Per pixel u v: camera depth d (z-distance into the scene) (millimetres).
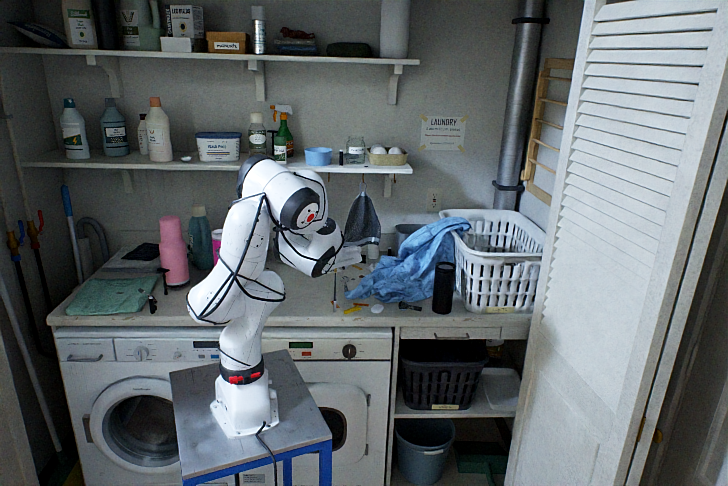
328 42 2147
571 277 1406
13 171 1938
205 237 2150
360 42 2153
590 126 1295
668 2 1040
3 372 1574
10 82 1914
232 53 1915
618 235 1216
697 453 1334
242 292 1285
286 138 2166
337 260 1635
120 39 2107
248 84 2192
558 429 1487
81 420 1930
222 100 2211
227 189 2351
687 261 1037
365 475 2089
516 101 2159
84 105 2192
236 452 1261
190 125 2242
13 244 1875
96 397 1897
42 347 2145
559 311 1477
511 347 2447
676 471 1414
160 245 1948
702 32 961
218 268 1227
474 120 2290
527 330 1897
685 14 1002
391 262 2107
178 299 1937
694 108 963
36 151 2086
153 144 2020
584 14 1302
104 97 2184
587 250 1330
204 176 2325
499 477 2314
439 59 2191
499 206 2332
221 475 1235
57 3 2049
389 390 2050
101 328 1827
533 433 1640
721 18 900
